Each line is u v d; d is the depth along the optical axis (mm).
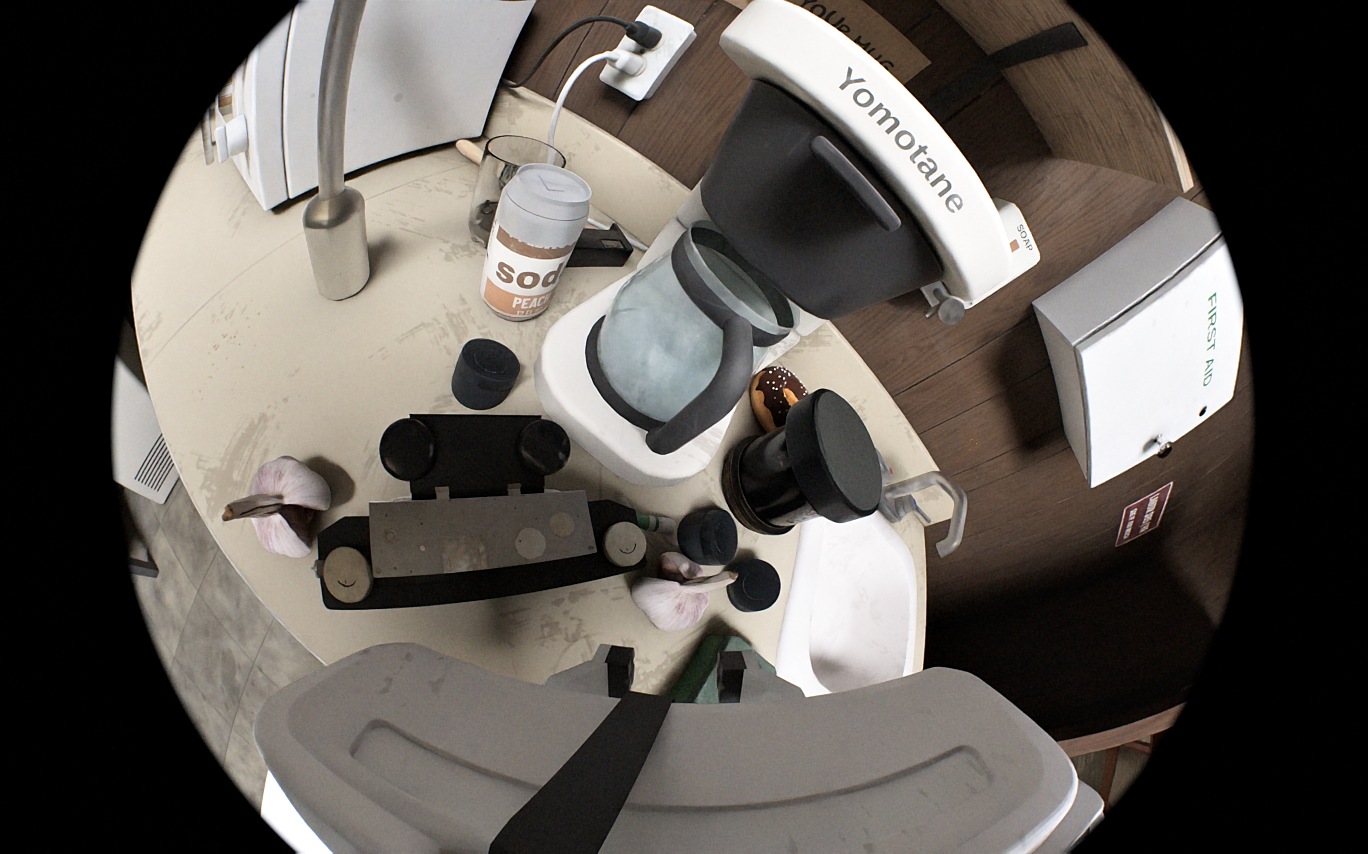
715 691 183
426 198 234
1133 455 178
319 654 80
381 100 129
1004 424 394
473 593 118
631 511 183
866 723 55
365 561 89
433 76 155
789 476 247
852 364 432
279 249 117
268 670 245
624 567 166
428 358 194
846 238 104
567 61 241
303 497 91
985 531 575
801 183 96
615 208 382
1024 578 639
